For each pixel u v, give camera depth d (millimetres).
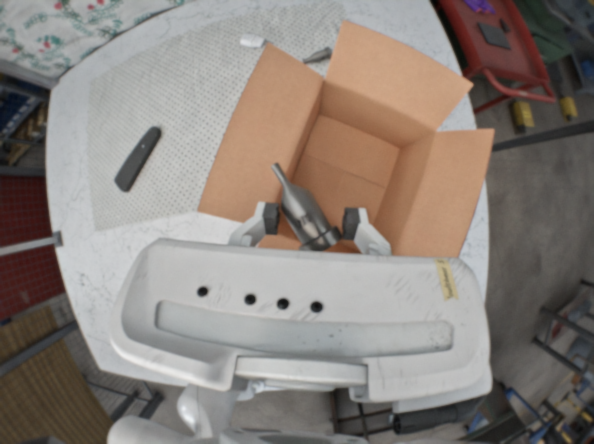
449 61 440
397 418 74
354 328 91
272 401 1562
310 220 149
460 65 1126
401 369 74
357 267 109
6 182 656
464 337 80
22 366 521
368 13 436
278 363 68
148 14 443
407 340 85
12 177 702
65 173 516
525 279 1367
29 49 270
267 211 150
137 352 69
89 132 497
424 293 98
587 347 1135
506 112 1230
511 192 1301
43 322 799
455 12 444
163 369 65
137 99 483
